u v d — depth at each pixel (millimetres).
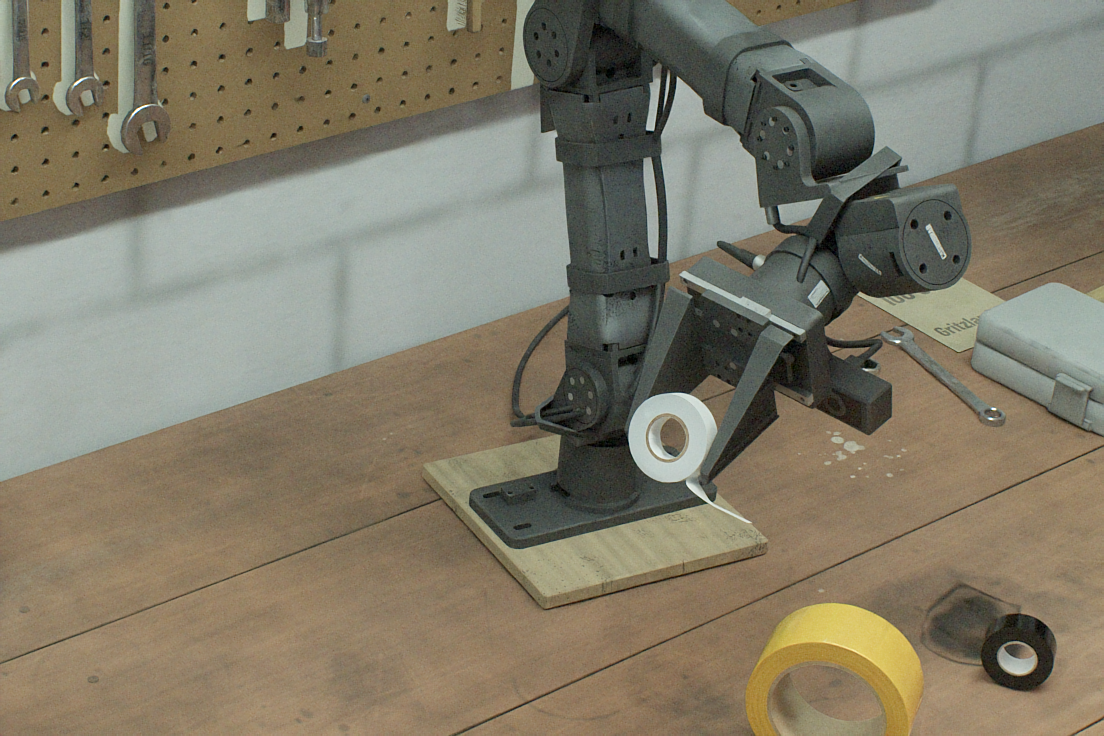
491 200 2252
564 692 1822
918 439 2176
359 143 2122
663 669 1856
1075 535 2062
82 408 2041
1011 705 1852
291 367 2174
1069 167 2703
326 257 2149
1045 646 1846
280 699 1788
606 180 1891
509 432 2131
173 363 2085
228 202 2054
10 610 1854
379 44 2058
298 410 2134
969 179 2655
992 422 2202
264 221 2088
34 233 1941
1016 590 1985
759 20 2350
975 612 1952
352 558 1948
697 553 1967
